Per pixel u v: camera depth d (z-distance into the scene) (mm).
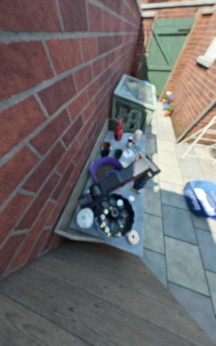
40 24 200
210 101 1546
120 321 228
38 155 269
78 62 350
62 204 478
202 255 1102
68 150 419
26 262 319
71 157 460
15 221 245
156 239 1194
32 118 228
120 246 512
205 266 1050
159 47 2540
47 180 329
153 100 1003
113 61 797
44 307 207
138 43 2554
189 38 2301
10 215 229
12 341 147
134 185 655
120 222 574
